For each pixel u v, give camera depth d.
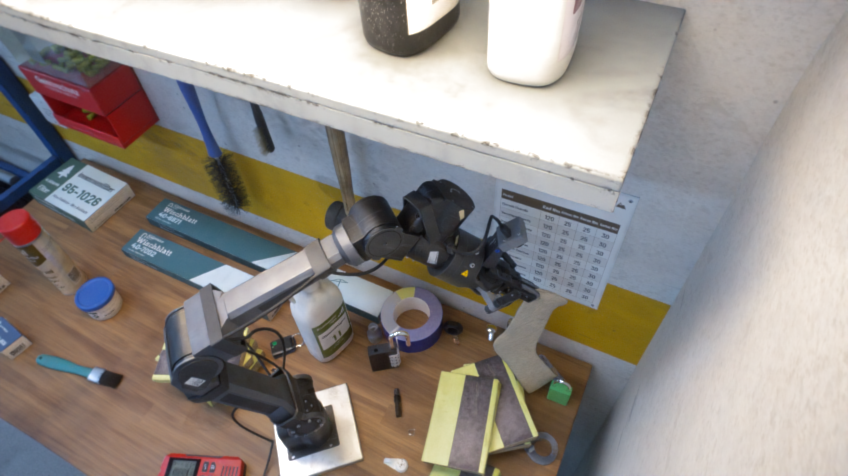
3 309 1.224
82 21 0.574
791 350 0.307
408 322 1.136
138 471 0.974
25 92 1.396
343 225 0.643
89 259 1.303
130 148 1.360
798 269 0.340
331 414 1.004
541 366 0.953
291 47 0.511
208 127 1.020
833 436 0.235
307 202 1.133
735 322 0.442
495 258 0.712
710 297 0.572
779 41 0.498
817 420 0.251
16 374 1.116
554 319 1.010
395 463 0.954
